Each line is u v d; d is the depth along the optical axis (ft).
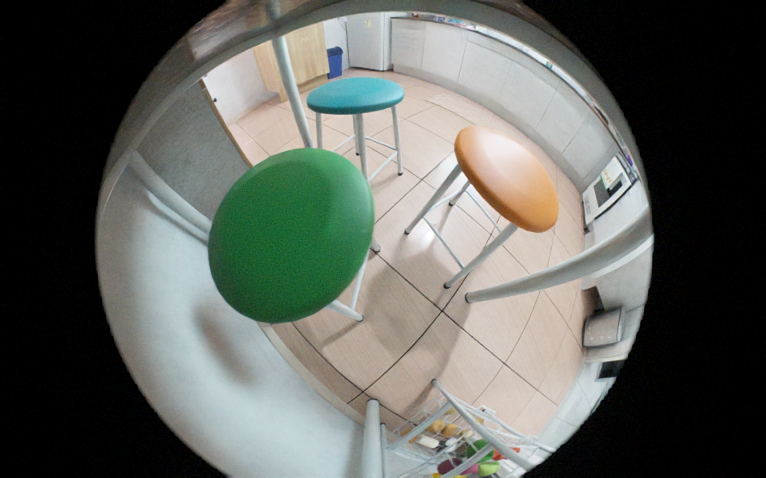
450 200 2.481
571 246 2.216
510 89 2.827
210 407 0.301
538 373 1.363
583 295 1.748
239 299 0.588
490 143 0.931
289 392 1.079
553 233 2.342
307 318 1.930
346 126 3.338
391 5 0.241
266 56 2.406
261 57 2.512
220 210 0.764
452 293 2.035
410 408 1.453
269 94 4.444
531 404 1.088
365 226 0.724
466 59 2.973
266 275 0.609
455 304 1.977
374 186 2.653
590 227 2.083
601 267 0.315
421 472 0.513
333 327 1.897
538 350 1.551
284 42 0.751
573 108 1.362
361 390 1.585
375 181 2.691
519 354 1.596
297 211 0.713
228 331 1.100
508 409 1.191
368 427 0.932
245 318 1.529
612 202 1.061
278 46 0.755
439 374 1.634
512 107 3.290
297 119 1.725
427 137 3.181
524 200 0.762
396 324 1.912
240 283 0.599
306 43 2.699
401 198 2.572
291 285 0.609
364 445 0.670
